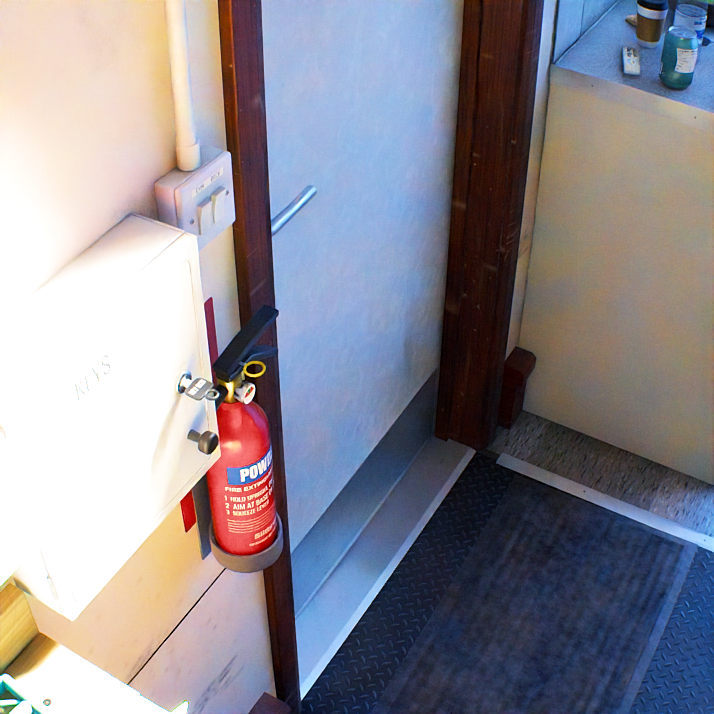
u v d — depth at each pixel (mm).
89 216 975
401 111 1754
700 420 2338
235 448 1224
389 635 2136
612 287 2257
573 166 2129
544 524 2340
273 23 1321
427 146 1902
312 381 1818
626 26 2165
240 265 1242
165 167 1054
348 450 2079
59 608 1031
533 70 1889
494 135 1968
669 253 2129
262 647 1743
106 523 1033
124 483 1039
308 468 1934
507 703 2008
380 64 1625
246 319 1294
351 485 2159
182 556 1379
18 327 903
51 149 893
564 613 2164
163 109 1015
